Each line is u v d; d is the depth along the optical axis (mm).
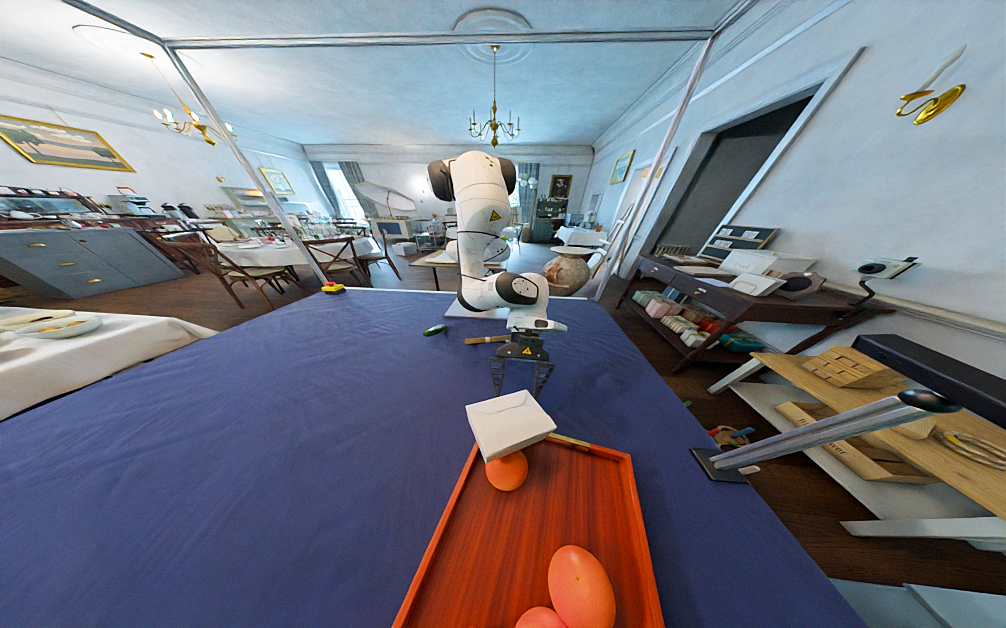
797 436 281
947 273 840
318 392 523
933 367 193
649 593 238
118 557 275
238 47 579
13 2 1813
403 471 371
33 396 596
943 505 706
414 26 1959
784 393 1134
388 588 257
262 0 1742
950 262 836
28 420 441
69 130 3010
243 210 4829
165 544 286
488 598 249
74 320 714
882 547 699
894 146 993
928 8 941
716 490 356
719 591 261
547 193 6385
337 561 276
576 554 256
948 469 586
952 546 704
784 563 283
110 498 329
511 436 315
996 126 778
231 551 282
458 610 241
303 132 4948
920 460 609
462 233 428
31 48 2368
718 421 1109
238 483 350
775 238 1423
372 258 2789
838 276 1126
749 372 1098
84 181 3158
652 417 479
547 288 471
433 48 2226
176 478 355
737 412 1161
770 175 1490
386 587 258
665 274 1605
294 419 456
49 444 399
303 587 257
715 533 308
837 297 1045
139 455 385
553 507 326
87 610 239
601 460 389
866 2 1125
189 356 634
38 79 2784
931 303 866
